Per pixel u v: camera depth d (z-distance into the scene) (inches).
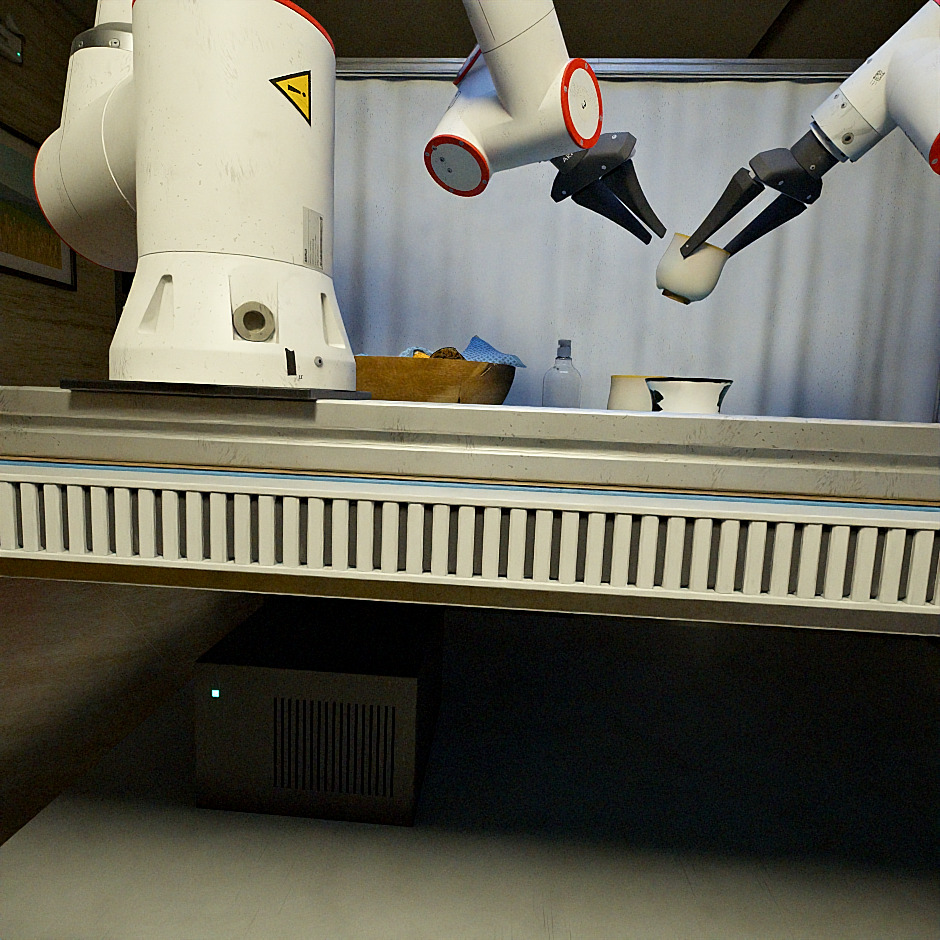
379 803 31.32
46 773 48.58
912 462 12.43
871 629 12.54
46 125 114.49
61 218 17.59
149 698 60.89
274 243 13.24
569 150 23.87
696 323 61.29
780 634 60.70
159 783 34.06
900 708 46.32
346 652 32.95
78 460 13.37
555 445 12.92
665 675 50.37
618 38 120.93
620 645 56.28
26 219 110.06
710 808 33.84
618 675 50.02
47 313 116.89
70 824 30.62
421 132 61.04
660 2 109.66
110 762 35.77
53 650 70.90
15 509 12.02
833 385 60.97
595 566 11.21
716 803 34.29
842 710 45.64
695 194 60.00
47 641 73.29
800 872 29.40
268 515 11.55
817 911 27.14
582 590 11.24
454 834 31.01
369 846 29.95
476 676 48.79
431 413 12.75
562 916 26.33
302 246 13.76
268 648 33.06
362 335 63.46
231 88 12.47
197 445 13.20
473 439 13.03
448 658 51.96
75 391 13.28
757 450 12.62
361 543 11.48
